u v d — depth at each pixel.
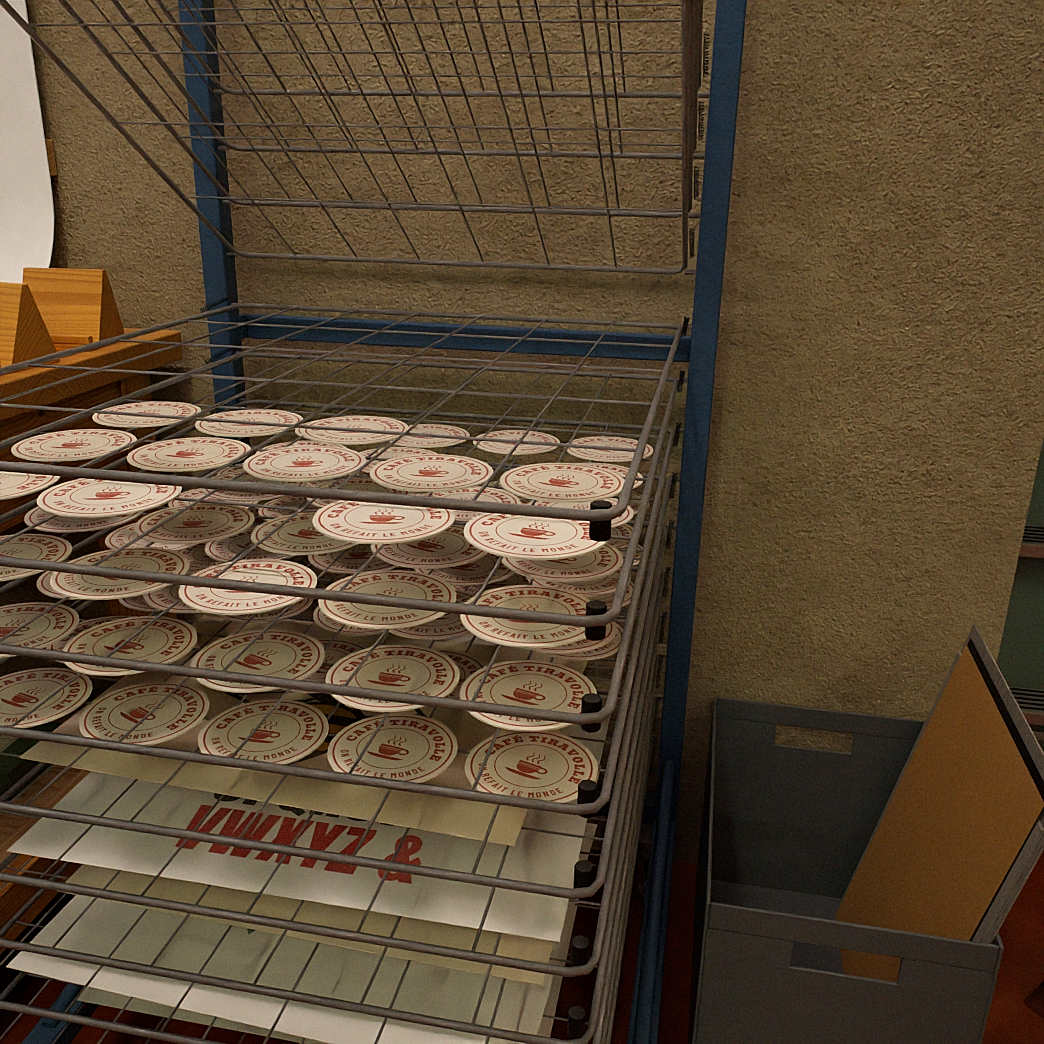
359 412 1.303
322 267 1.246
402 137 1.173
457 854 0.787
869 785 1.302
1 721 0.738
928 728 1.209
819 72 1.063
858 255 1.117
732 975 0.961
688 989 1.218
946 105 1.050
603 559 0.748
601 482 0.734
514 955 0.766
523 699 0.666
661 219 1.146
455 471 0.753
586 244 1.173
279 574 0.710
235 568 0.718
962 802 1.047
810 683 1.306
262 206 1.235
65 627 0.755
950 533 1.203
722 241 1.051
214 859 0.776
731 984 0.965
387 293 1.241
